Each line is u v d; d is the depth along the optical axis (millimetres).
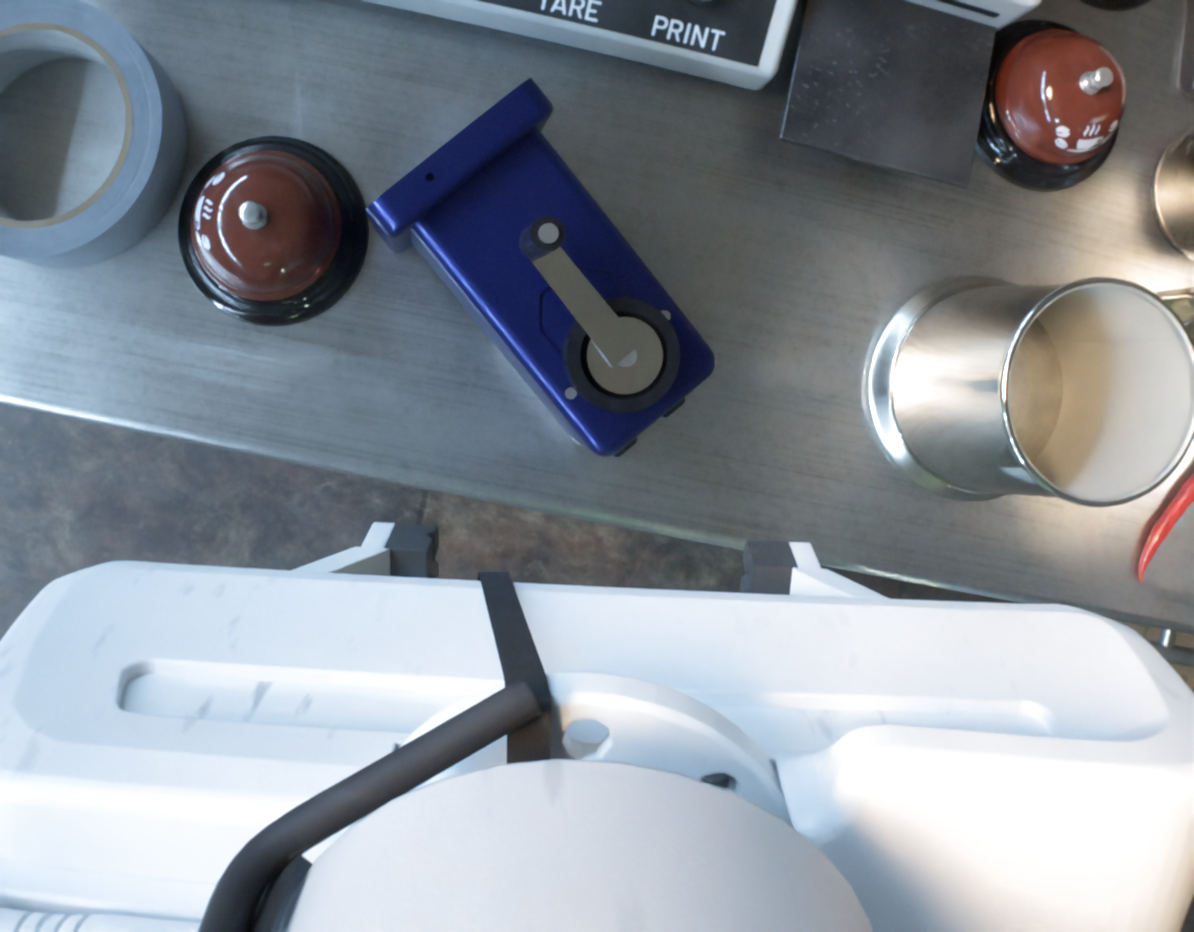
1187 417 429
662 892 104
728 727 152
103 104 486
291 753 154
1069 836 143
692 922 101
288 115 496
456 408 513
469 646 186
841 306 529
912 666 185
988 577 546
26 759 148
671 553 1408
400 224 406
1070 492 463
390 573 245
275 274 463
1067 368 534
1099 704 172
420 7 476
